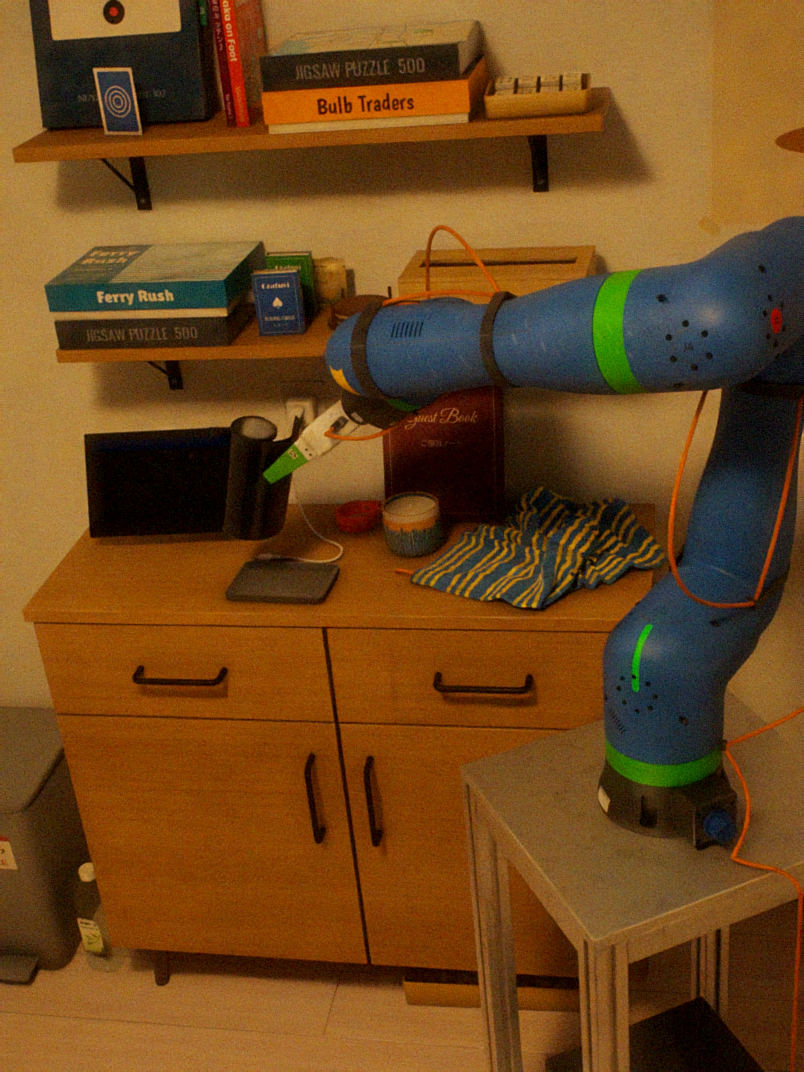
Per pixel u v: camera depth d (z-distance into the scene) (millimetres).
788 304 1342
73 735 2166
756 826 1599
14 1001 2468
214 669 2058
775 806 1627
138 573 2133
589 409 2144
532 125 1769
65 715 2152
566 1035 2288
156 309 1978
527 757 1752
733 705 1810
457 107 1774
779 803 1631
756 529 1591
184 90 1931
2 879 2424
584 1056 1584
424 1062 2266
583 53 1902
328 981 2442
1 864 2405
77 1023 2408
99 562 2177
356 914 2238
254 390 2230
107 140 1897
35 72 2050
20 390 2306
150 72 1934
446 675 1990
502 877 1802
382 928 2242
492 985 1875
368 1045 2307
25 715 2564
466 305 1526
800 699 2319
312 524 2226
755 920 2478
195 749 2136
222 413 2260
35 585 2488
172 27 1913
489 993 1884
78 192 2126
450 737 2040
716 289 1304
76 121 1972
